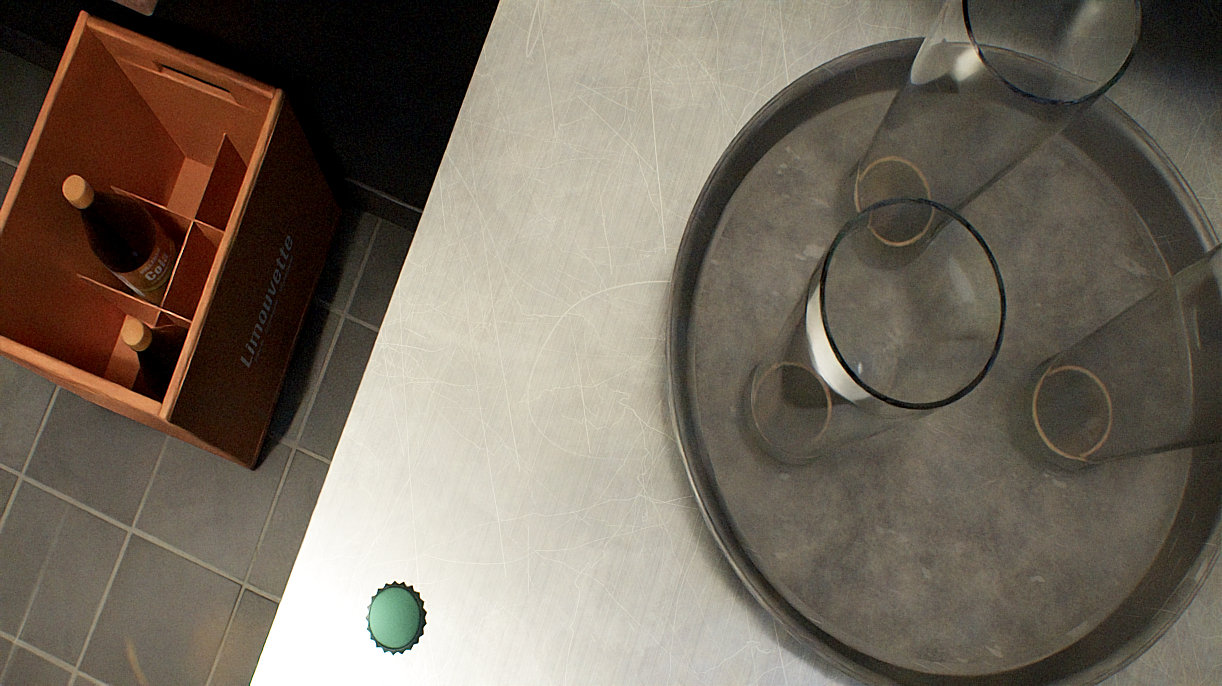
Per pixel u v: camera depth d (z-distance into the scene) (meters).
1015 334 0.441
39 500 1.355
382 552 0.434
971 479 0.431
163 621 1.325
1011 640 0.419
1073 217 0.450
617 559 0.432
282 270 1.237
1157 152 0.434
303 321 1.370
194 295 1.303
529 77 0.470
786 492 0.431
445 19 0.856
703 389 0.439
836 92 0.454
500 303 0.452
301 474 1.356
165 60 1.107
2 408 1.378
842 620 0.422
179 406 1.047
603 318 0.450
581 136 0.465
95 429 1.371
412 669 0.425
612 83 0.469
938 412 0.436
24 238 1.107
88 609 1.330
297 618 0.429
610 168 0.462
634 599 0.429
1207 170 0.457
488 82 0.470
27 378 1.384
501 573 0.431
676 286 0.427
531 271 0.454
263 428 1.337
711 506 0.412
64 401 1.378
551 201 0.460
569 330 0.449
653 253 0.455
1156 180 0.437
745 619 0.427
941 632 0.420
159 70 1.157
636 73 0.470
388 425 0.443
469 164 0.463
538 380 0.446
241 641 1.319
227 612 1.326
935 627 0.421
